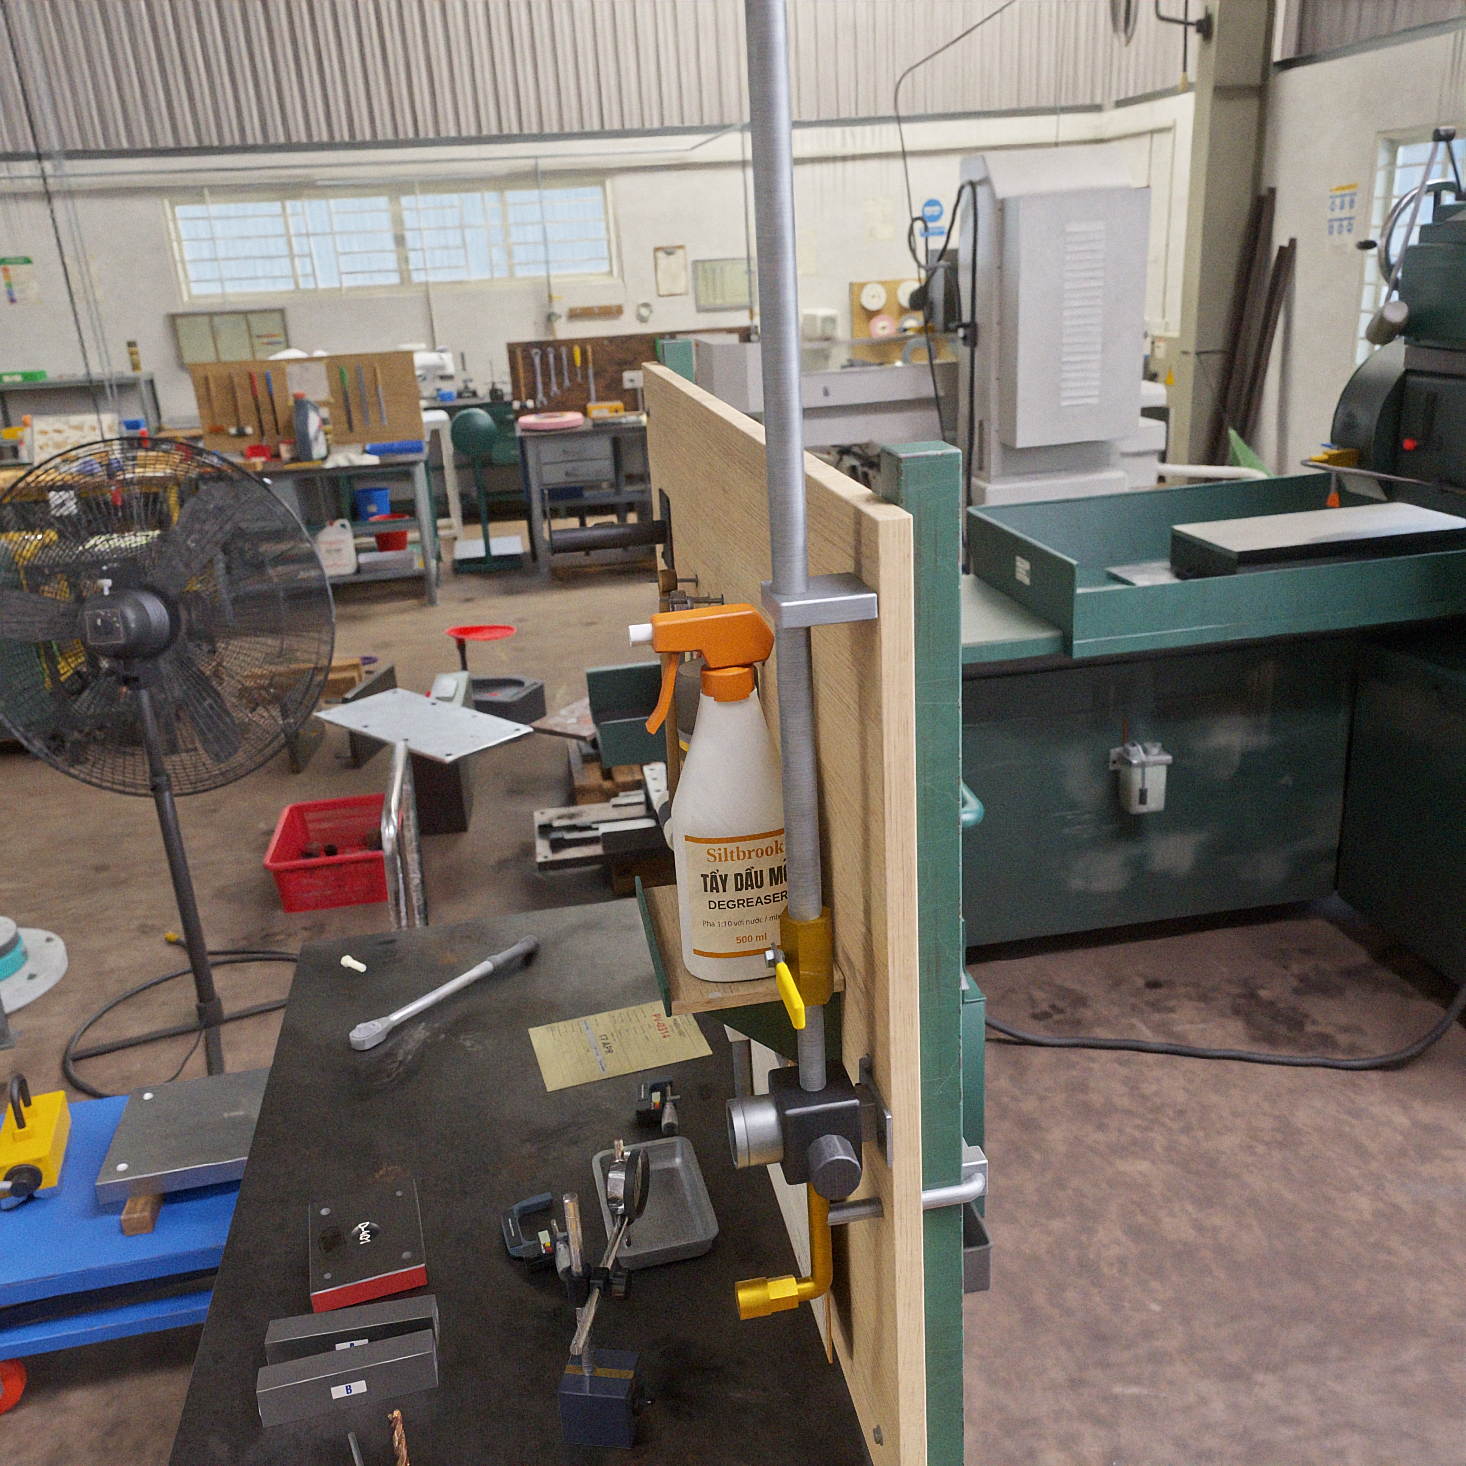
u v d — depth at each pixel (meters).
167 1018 3.527
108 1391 2.379
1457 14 6.641
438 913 3.990
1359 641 3.383
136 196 9.020
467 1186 1.500
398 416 7.646
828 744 0.963
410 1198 1.449
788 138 0.718
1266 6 7.870
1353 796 3.453
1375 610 3.099
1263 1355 2.302
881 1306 1.008
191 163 9.013
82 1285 2.238
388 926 3.932
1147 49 9.540
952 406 5.872
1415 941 3.280
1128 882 3.467
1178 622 3.021
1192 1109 2.926
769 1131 0.909
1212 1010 3.279
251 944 3.880
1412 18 6.974
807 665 0.816
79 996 3.664
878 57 9.679
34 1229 2.328
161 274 9.193
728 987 0.993
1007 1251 2.556
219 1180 2.344
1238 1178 2.714
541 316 9.703
